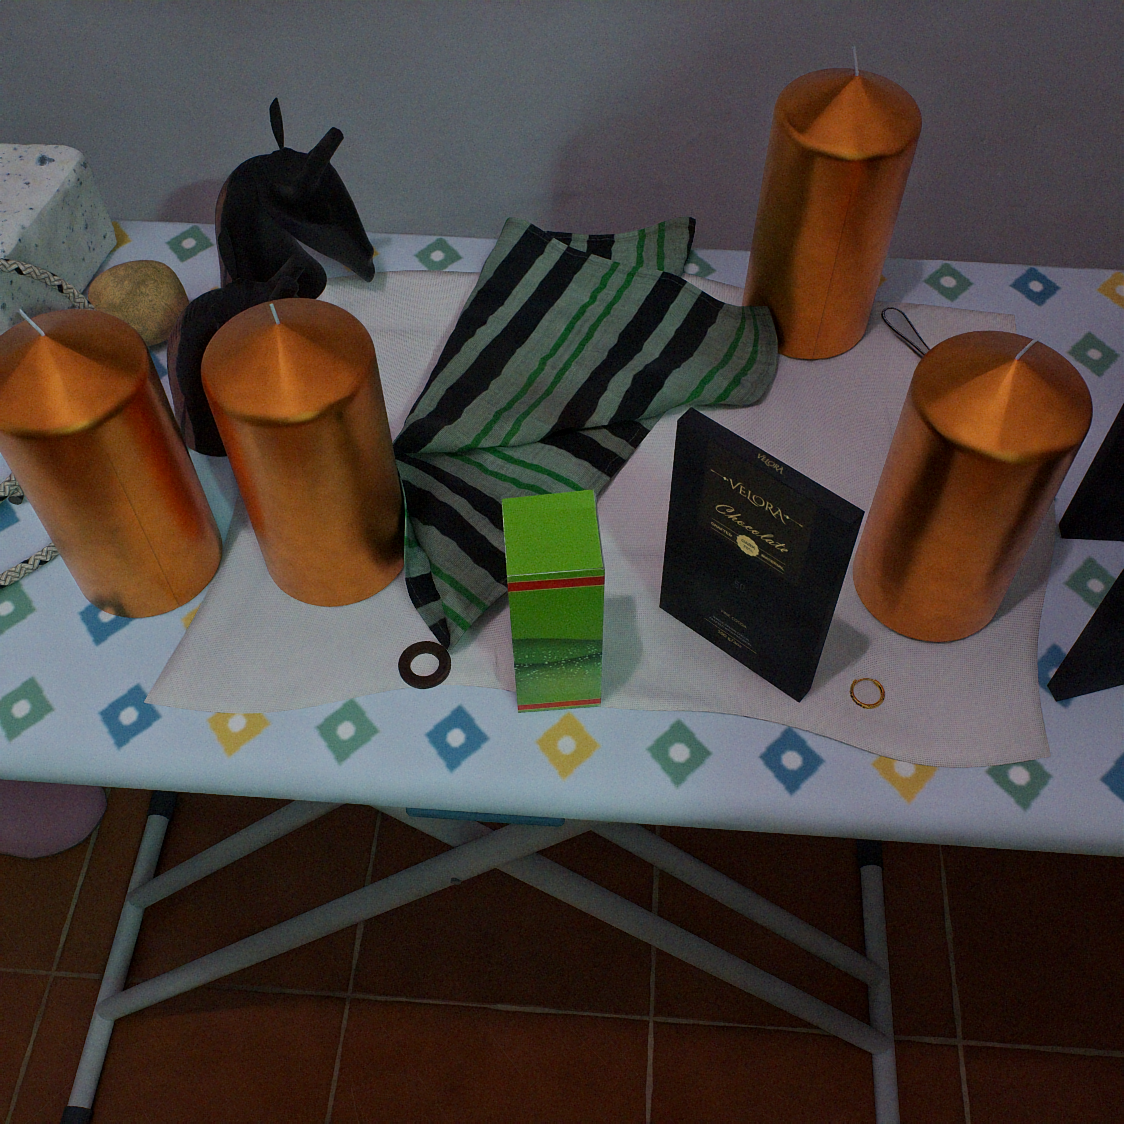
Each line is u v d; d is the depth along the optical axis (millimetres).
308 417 489
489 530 605
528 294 711
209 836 1485
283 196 646
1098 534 614
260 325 497
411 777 549
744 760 551
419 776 549
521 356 678
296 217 655
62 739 557
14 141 943
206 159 944
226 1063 1339
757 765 549
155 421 518
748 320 690
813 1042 1352
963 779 546
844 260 629
